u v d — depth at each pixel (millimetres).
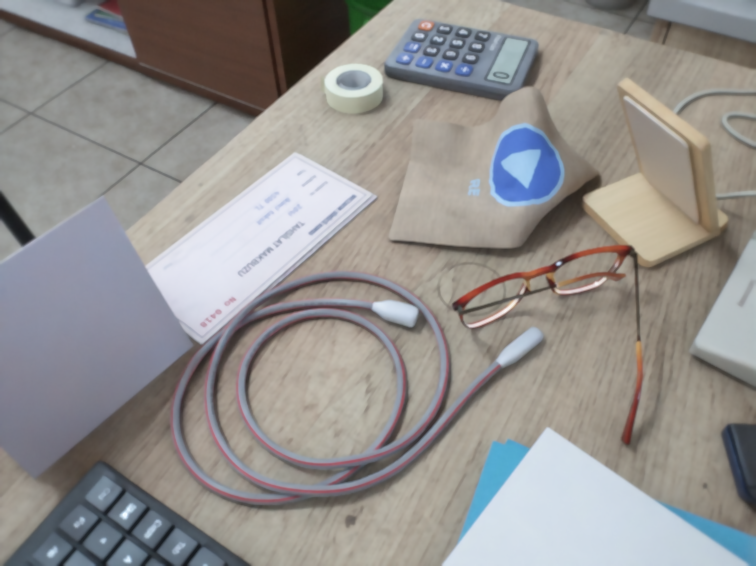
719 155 566
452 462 396
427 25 685
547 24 711
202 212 539
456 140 561
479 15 727
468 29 677
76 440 408
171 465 399
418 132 563
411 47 658
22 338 364
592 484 351
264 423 416
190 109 1865
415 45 661
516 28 707
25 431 382
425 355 445
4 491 391
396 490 386
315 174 560
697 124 594
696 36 801
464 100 627
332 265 499
